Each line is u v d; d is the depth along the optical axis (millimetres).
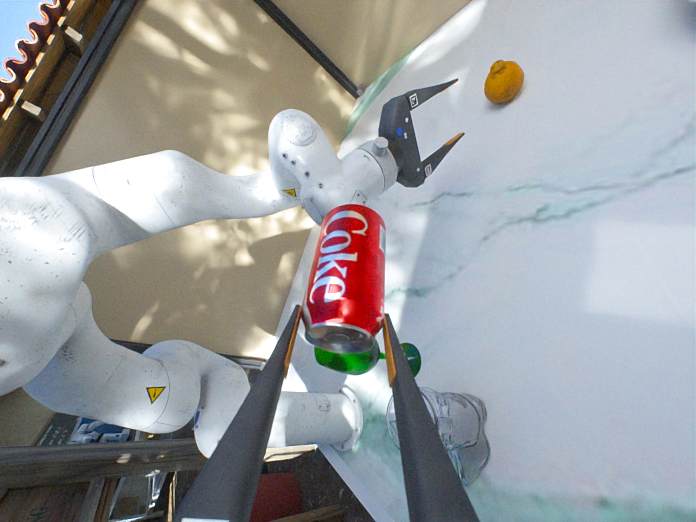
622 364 290
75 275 212
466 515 94
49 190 196
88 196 233
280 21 959
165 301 800
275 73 970
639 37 387
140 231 276
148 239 768
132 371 325
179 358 400
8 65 2353
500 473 339
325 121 1107
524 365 359
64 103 640
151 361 355
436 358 462
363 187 335
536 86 493
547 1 542
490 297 426
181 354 412
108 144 707
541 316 363
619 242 326
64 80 2878
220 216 324
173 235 805
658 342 275
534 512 303
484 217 484
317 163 309
